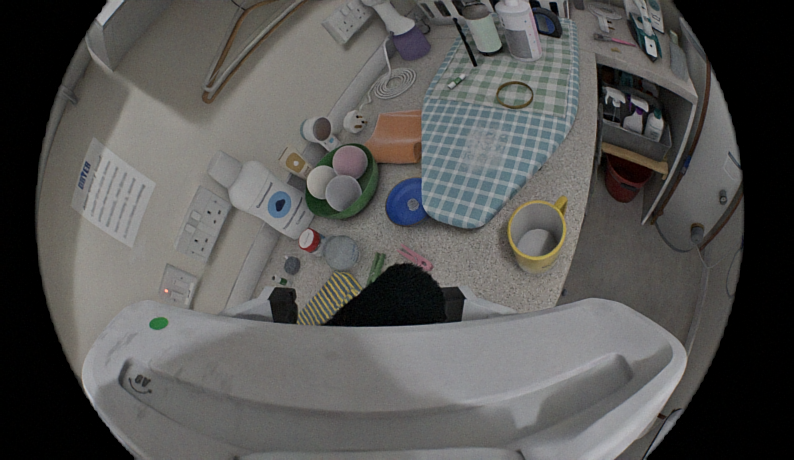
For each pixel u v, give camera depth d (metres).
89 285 0.279
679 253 0.768
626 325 0.065
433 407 0.051
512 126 0.415
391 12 0.624
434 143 0.473
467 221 0.390
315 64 0.641
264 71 0.544
